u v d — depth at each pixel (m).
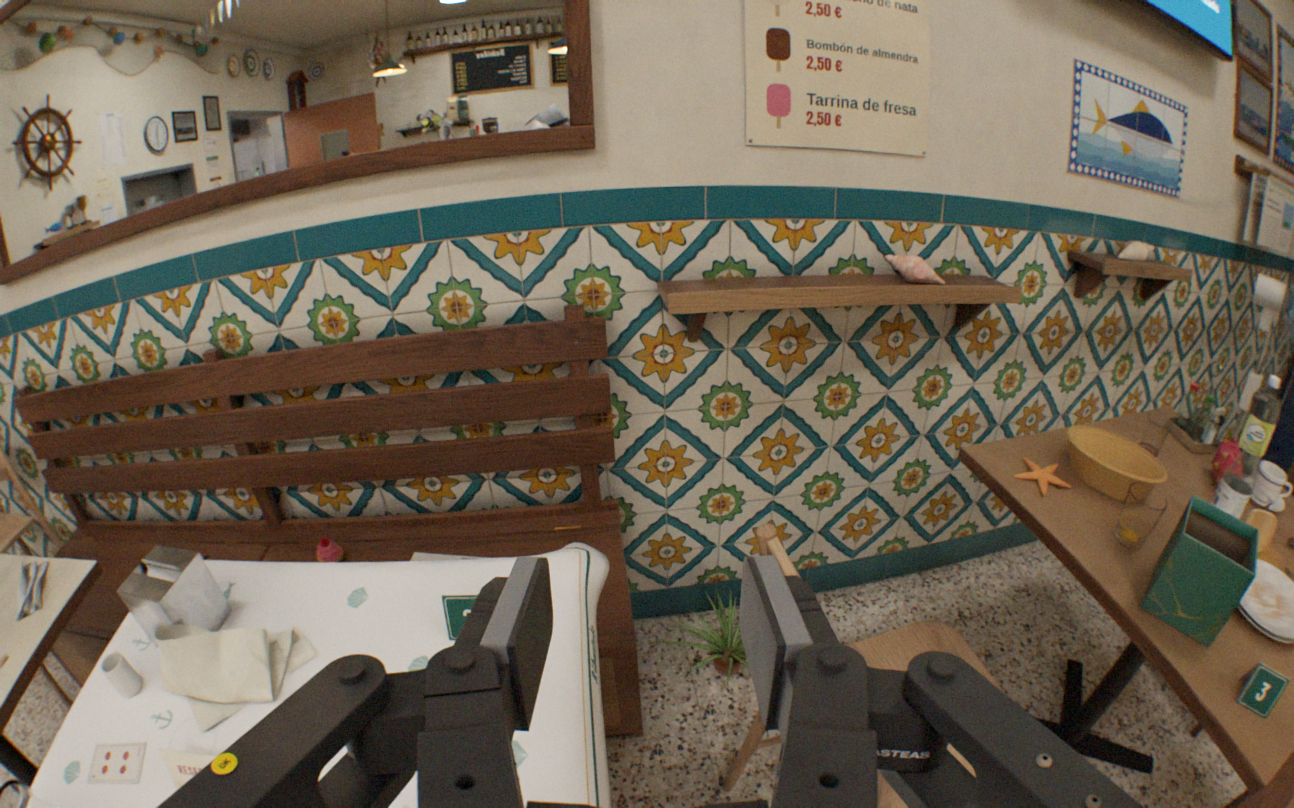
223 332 1.010
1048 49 0.922
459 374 1.139
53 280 0.850
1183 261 1.231
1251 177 1.088
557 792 0.438
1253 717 0.331
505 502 1.301
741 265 1.107
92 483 1.048
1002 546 1.658
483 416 1.126
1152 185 1.095
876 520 1.491
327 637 0.597
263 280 0.978
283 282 0.989
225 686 0.483
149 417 1.064
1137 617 0.532
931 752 0.074
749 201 1.047
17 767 0.439
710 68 0.919
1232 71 0.921
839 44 0.907
